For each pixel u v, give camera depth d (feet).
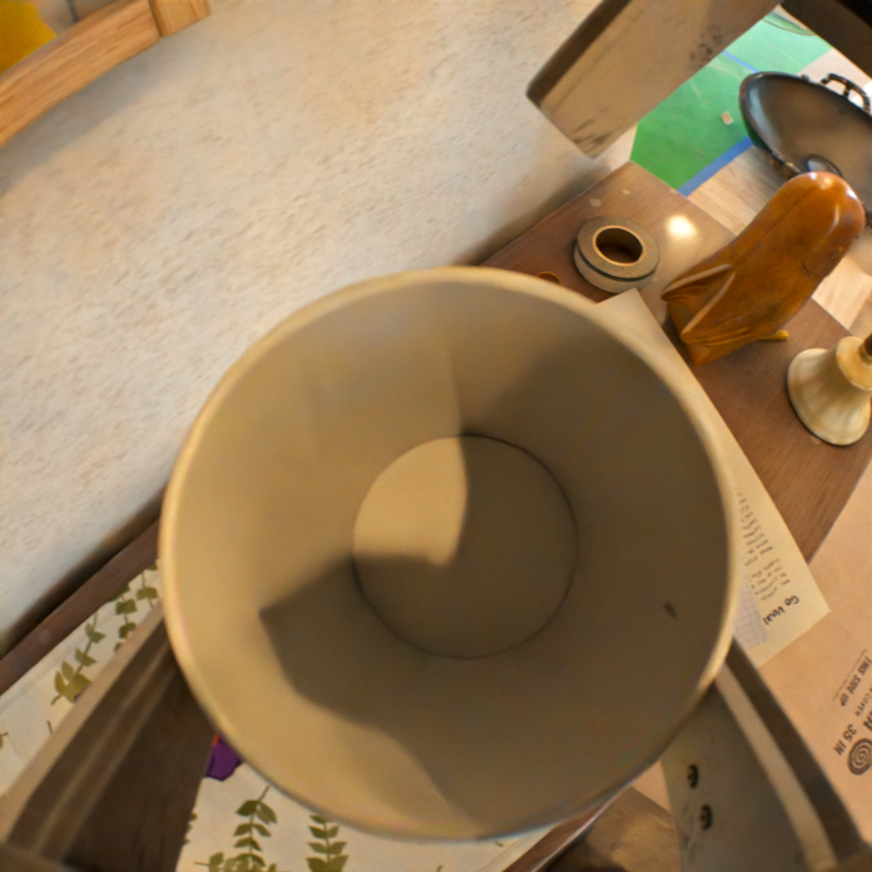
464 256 1.607
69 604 1.234
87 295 0.866
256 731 0.262
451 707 0.396
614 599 0.388
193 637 0.265
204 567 0.291
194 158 0.837
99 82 0.630
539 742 0.308
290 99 0.878
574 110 0.294
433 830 0.235
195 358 1.159
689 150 5.427
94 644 1.190
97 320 0.915
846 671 3.305
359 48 0.886
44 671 1.162
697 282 1.294
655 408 0.277
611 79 0.284
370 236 1.281
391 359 0.349
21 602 1.215
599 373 0.302
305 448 0.380
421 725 0.360
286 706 0.302
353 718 0.338
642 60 0.280
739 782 0.186
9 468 0.958
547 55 1.207
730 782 0.194
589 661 0.367
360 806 0.248
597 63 0.268
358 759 0.293
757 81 5.173
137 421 1.152
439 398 0.436
